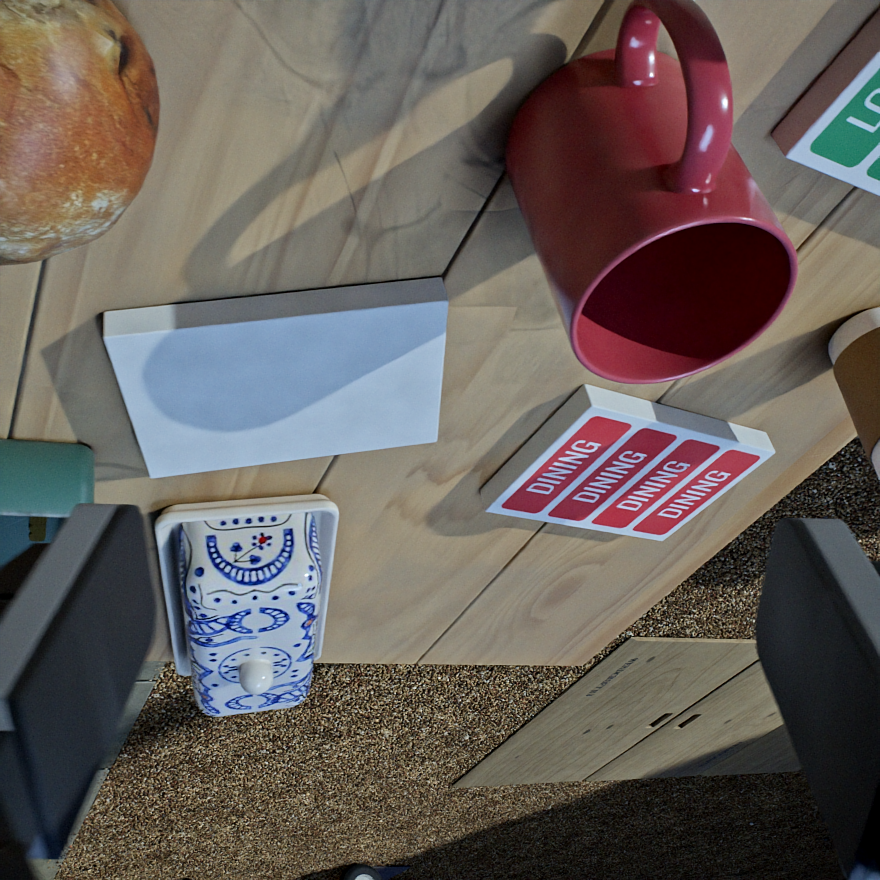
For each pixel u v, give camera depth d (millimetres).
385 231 410
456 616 724
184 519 527
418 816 3934
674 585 754
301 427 479
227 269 410
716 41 294
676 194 310
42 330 418
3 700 90
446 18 337
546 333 483
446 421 526
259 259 409
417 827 4068
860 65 371
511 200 409
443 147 381
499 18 341
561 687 3051
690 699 3346
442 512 601
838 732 101
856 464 2255
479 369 495
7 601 109
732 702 3462
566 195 336
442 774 3549
